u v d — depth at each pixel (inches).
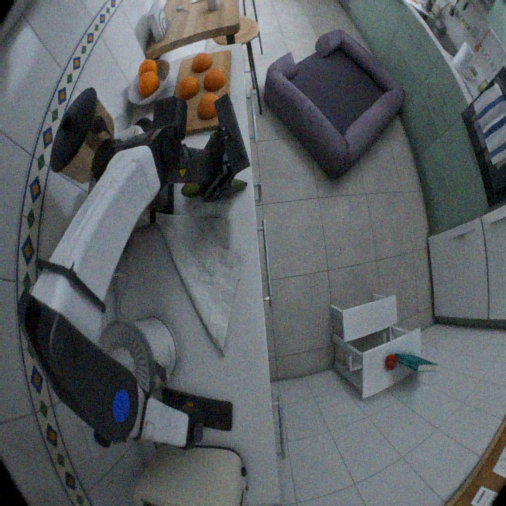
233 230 18.49
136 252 18.40
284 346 50.02
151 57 23.68
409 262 52.23
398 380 29.44
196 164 12.69
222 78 19.77
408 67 45.32
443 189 42.85
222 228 17.83
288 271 52.95
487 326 23.84
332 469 17.42
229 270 17.84
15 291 4.89
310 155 57.89
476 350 21.14
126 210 6.74
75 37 7.75
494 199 21.38
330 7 73.57
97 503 5.05
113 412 4.05
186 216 18.73
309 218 54.96
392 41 48.03
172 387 16.32
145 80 17.58
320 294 51.82
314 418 29.96
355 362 47.88
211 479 10.82
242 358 16.76
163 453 13.19
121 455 11.54
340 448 20.77
